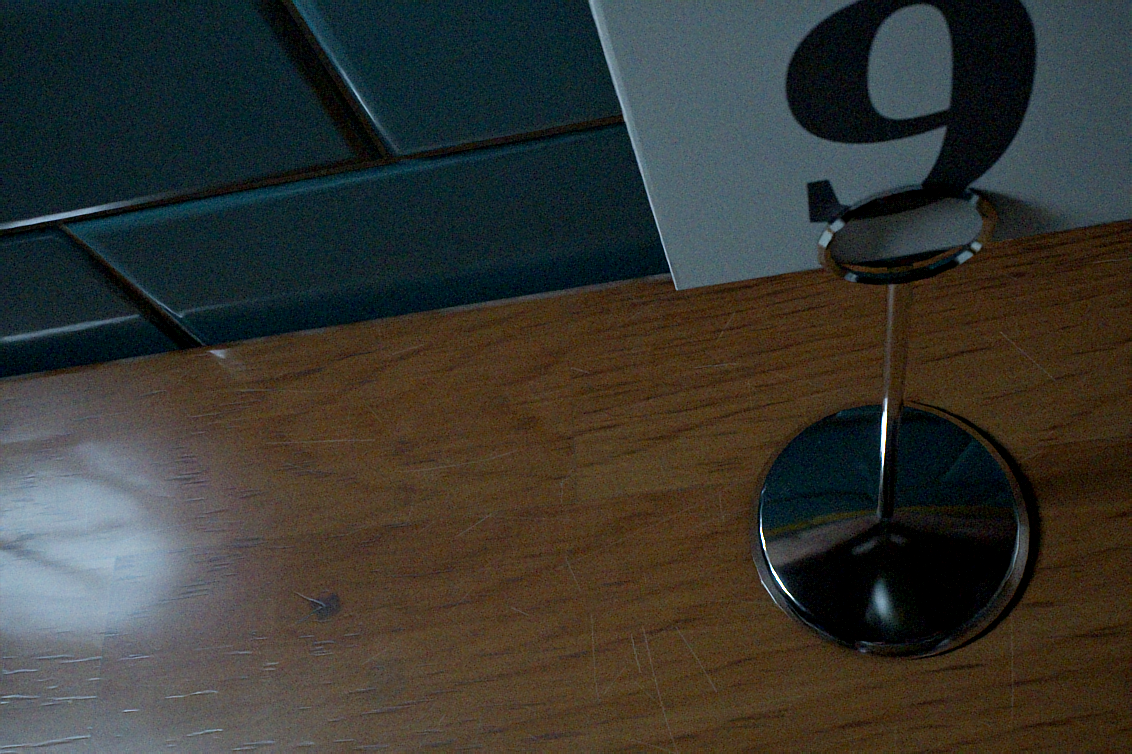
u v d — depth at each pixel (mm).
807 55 129
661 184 151
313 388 354
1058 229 165
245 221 319
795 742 276
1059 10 124
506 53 261
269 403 356
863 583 280
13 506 362
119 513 351
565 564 310
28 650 338
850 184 153
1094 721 263
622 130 291
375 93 272
